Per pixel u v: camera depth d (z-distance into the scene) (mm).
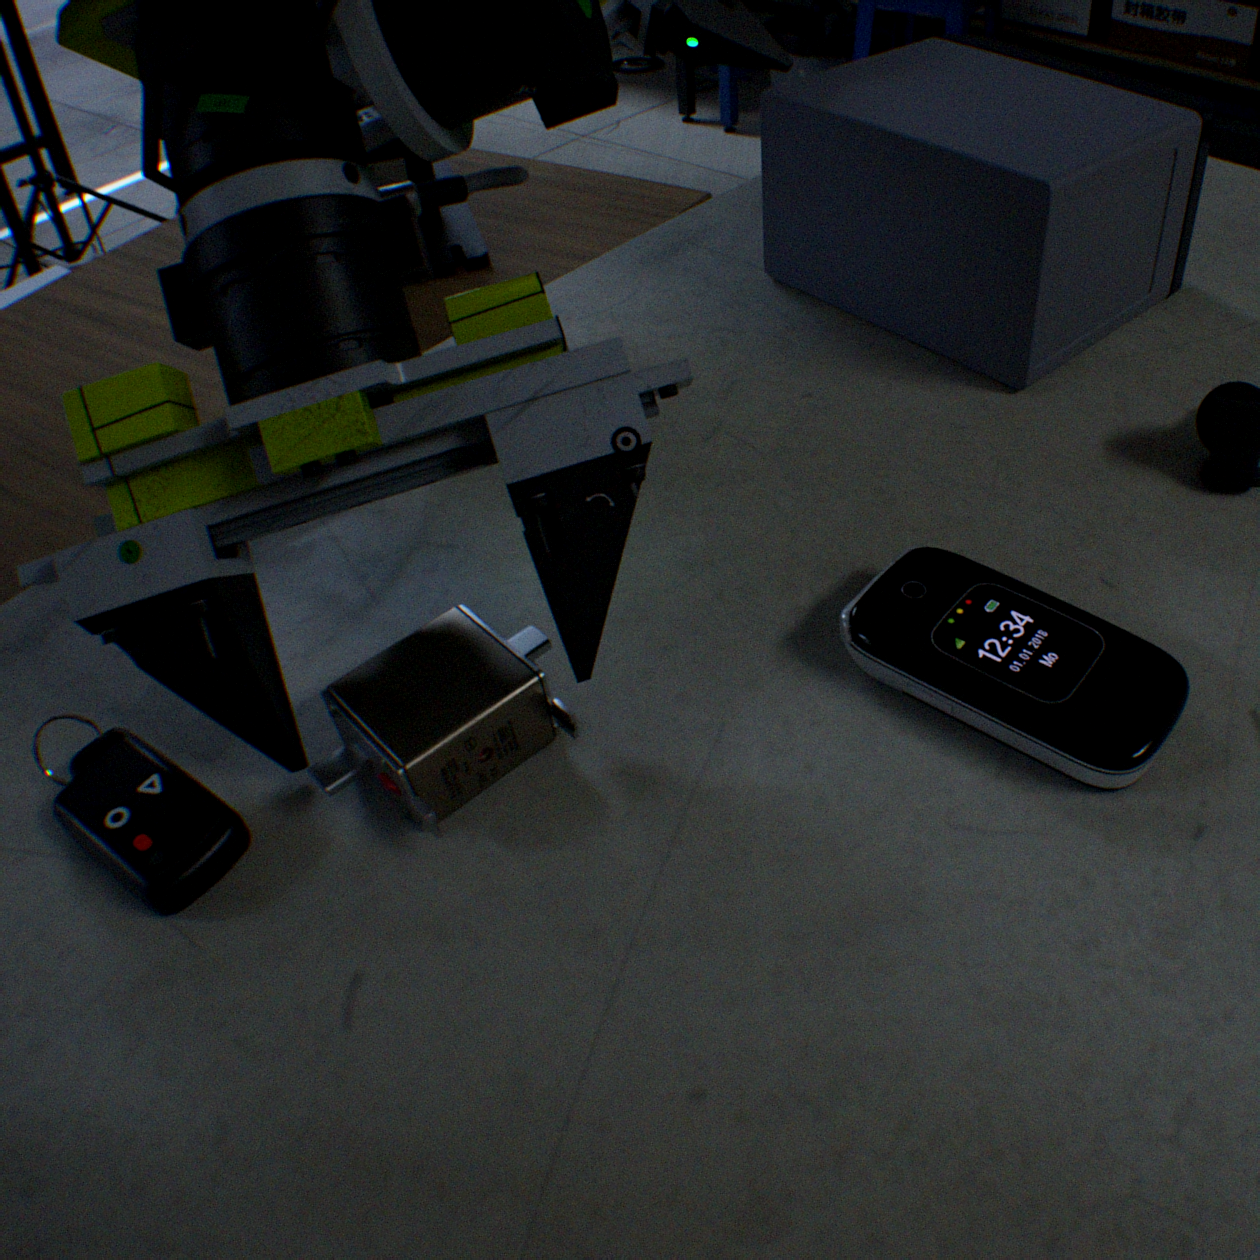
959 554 372
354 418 280
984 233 450
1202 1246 221
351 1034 254
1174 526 414
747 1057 256
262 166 277
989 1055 257
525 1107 243
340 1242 215
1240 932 283
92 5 285
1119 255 489
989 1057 257
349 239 290
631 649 360
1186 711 344
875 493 426
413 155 718
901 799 317
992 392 482
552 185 835
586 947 277
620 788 317
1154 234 506
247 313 278
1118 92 504
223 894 282
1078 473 438
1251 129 2686
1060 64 533
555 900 288
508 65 283
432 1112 241
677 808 312
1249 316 544
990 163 431
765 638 365
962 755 329
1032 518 416
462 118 301
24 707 329
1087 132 460
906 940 282
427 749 290
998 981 273
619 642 362
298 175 281
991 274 458
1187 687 331
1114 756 309
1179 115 482
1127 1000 268
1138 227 490
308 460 277
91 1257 206
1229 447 423
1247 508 424
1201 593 386
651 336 514
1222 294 561
